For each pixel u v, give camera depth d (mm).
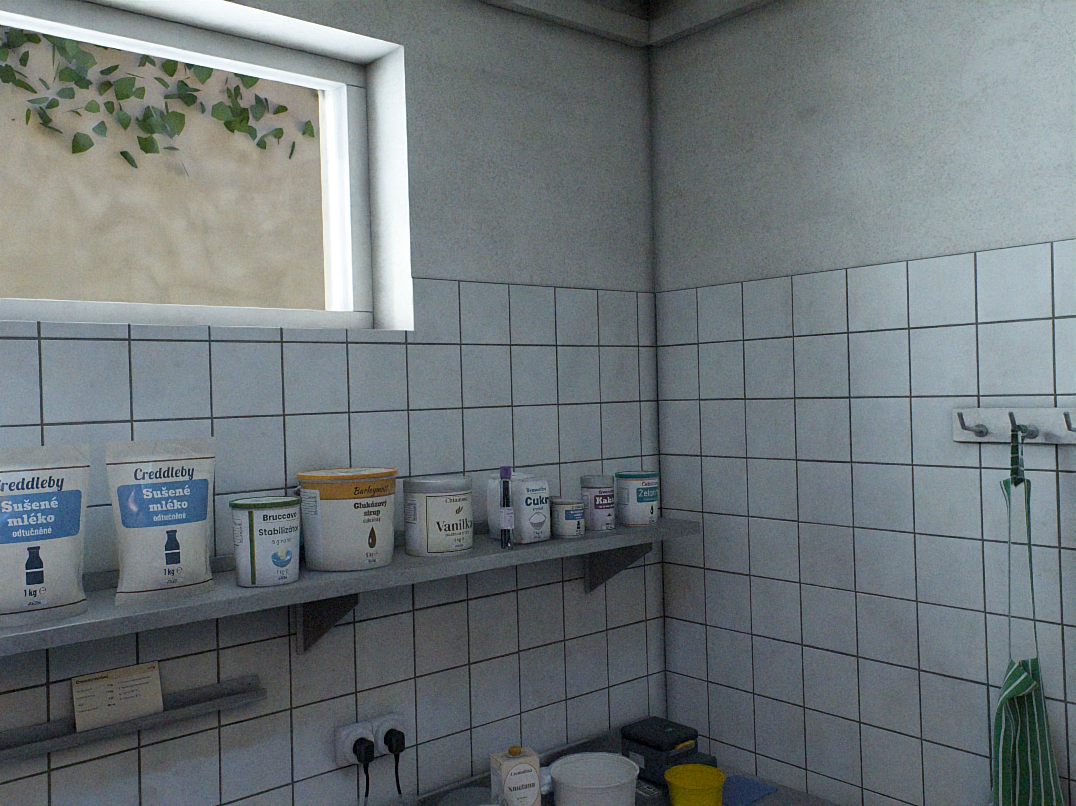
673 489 2732
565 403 2546
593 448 2606
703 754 2440
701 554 2661
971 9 2086
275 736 2020
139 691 1835
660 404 2761
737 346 2554
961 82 2104
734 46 2548
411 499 2060
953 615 2137
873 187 2261
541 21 2518
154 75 4768
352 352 2145
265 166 5122
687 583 2702
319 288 5308
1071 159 1944
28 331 1737
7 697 1710
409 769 2225
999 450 2054
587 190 2613
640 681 2707
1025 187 2010
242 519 1776
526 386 2461
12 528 1524
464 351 2339
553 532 2275
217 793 1942
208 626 1934
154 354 1874
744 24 2523
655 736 2418
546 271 2517
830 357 2348
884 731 2268
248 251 5055
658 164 2754
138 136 4596
